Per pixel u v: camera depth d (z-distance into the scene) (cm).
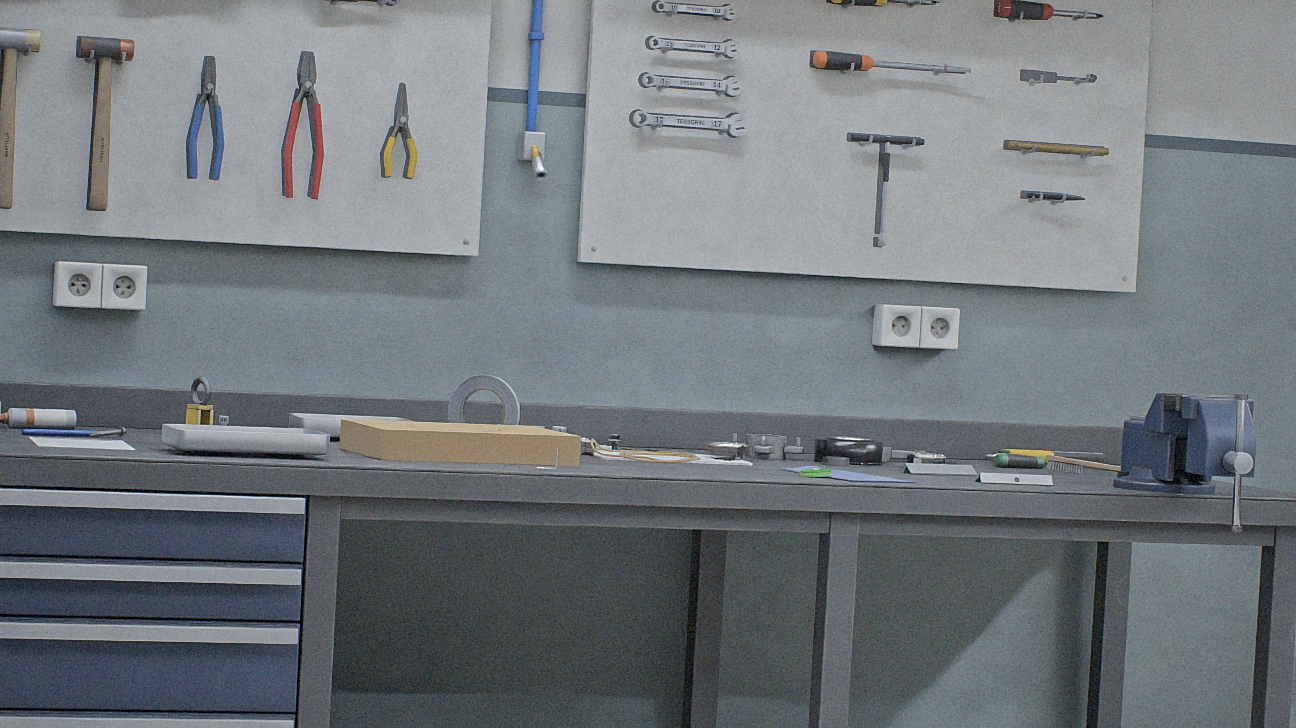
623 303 599.5
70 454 496.4
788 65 602.9
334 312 583.5
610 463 547.2
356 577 587.1
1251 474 538.4
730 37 599.3
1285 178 638.5
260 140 574.4
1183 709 637.4
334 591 510.5
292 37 575.2
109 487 496.1
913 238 611.9
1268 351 639.2
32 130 562.5
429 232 584.3
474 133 585.9
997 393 622.5
